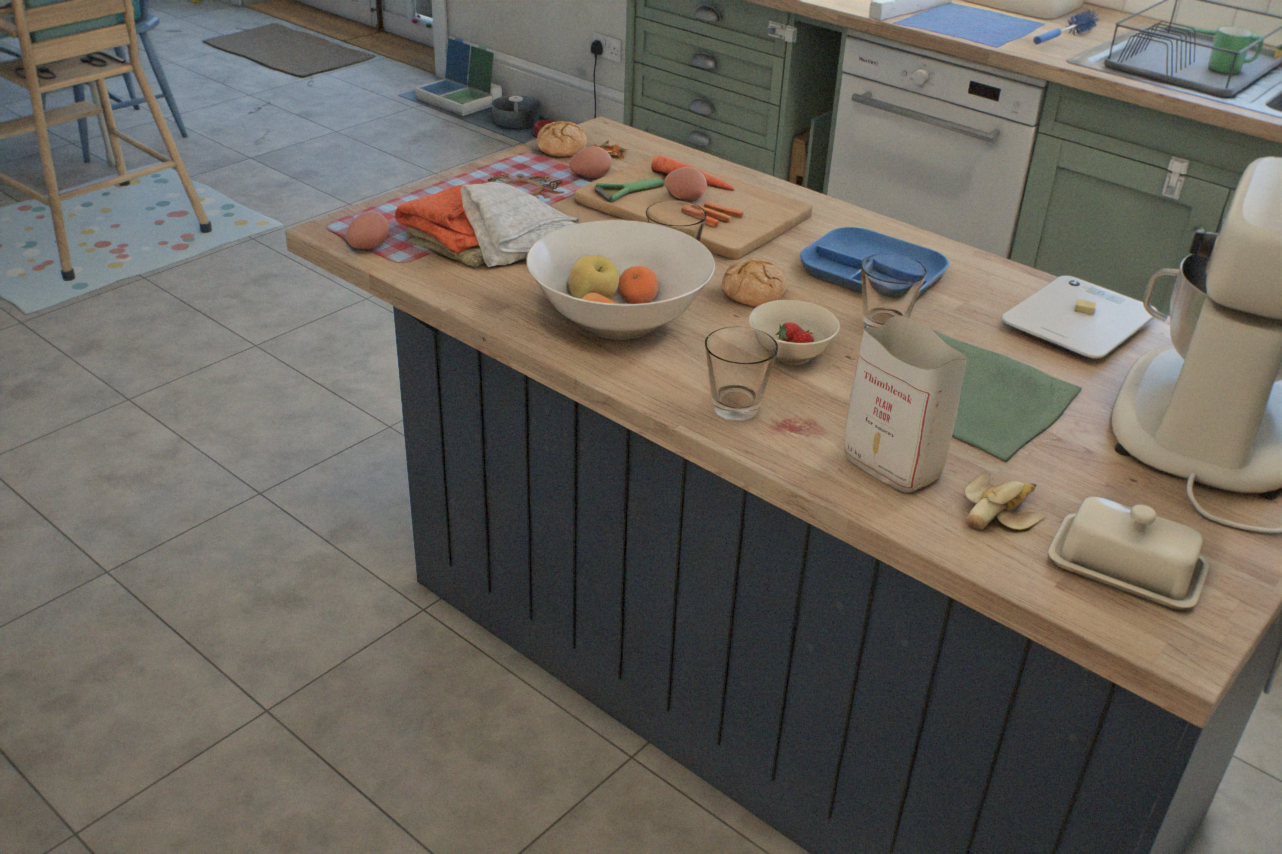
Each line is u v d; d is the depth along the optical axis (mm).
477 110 5180
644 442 2025
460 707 2443
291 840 2170
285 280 3893
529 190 2284
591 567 2272
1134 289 3184
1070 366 1829
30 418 3214
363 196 4442
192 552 2799
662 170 2302
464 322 1876
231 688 2461
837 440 1646
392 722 2404
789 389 1747
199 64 5580
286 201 4385
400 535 2876
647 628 2234
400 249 2064
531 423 2212
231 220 4236
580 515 2228
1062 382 1780
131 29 3779
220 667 2508
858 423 1563
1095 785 1686
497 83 5289
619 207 2188
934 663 1789
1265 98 2886
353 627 2618
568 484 2213
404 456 3135
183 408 3278
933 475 1561
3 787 2238
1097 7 3502
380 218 2039
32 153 4670
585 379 1750
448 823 2213
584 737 2391
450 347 2283
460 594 2638
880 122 3459
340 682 2486
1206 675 1305
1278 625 1806
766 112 3720
